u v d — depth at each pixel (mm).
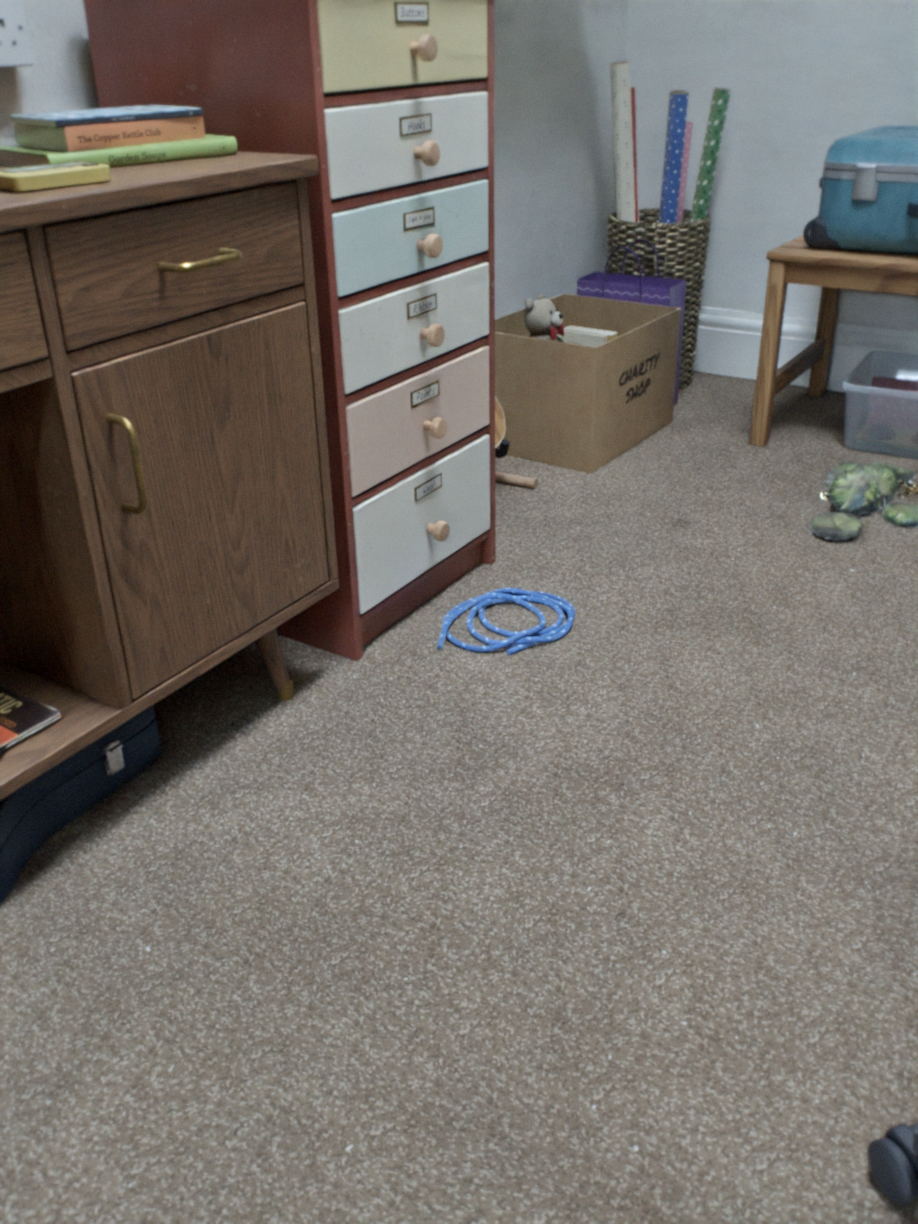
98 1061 1034
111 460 1157
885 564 1924
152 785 1409
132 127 1228
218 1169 933
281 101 1331
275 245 1283
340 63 1323
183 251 1170
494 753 1454
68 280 1059
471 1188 913
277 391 1348
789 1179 913
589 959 1132
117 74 1456
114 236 1091
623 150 2599
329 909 1204
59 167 1085
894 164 2115
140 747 1420
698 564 1941
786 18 2544
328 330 1437
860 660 1642
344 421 1500
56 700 1280
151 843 1309
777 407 2706
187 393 1224
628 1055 1026
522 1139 952
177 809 1365
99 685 1262
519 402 2372
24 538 1222
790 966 1117
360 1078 1010
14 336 1025
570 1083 1001
